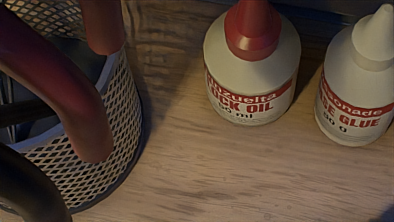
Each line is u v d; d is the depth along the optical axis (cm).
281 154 40.6
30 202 18.9
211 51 37.1
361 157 40.4
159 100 41.8
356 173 40.1
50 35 43.3
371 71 34.2
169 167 40.6
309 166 40.3
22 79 18.3
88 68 41.7
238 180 40.2
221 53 36.7
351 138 39.2
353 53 33.9
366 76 34.4
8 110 33.5
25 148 30.7
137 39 43.0
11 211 39.6
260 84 36.6
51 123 40.8
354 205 39.6
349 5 40.9
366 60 33.3
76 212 39.8
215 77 37.1
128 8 43.6
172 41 42.9
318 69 42.0
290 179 40.1
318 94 38.7
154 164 40.7
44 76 18.4
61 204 20.5
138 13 43.5
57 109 19.7
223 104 39.1
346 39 35.1
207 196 40.0
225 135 41.0
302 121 41.1
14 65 17.8
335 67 35.1
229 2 43.4
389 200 39.6
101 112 20.7
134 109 38.0
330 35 42.6
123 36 23.9
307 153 40.5
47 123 40.8
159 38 42.9
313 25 42.8
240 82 36.6
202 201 40.0
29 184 18.5
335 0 40.7
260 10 33.2
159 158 40.8
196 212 39.8
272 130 41.0
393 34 32.4
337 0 40.7
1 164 17.6
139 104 40.9
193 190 40.2
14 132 39.2
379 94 34.7
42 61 18.2
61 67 18.6
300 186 40.0
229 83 36.8
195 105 41.6
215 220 39.6
